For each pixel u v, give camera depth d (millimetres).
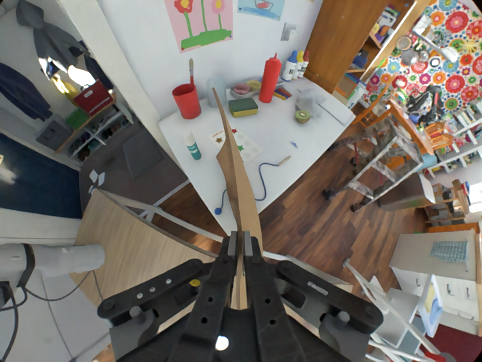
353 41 259
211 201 292
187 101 313
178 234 899
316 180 1115
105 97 796
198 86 389
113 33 104
